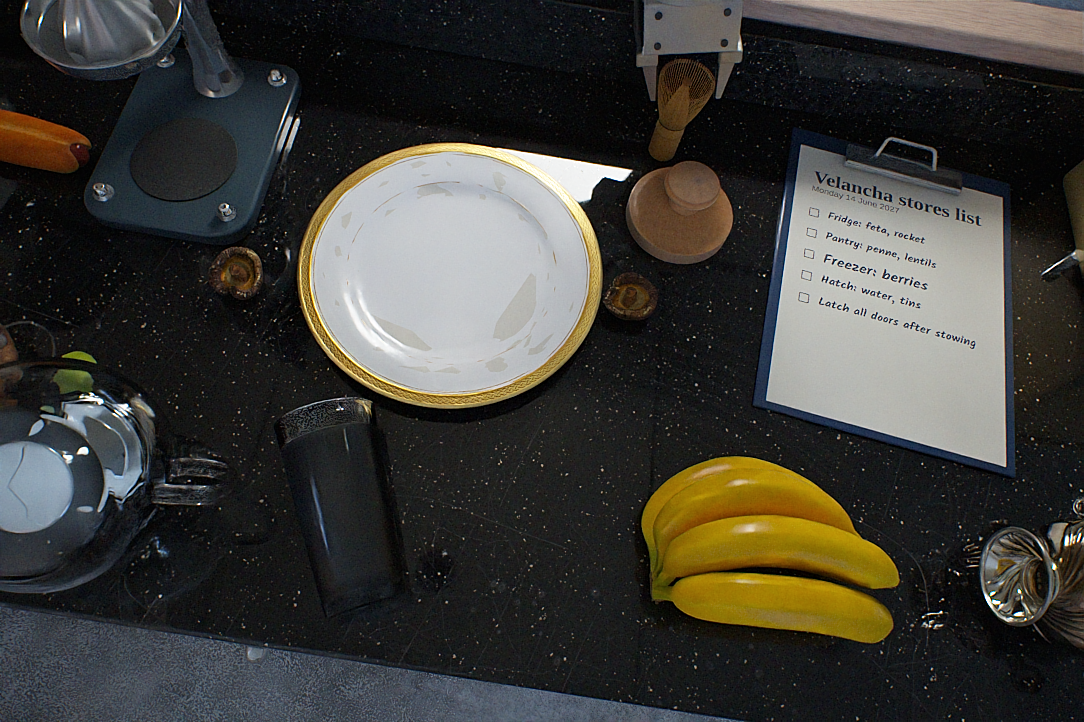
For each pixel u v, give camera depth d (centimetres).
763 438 60.3
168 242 63.3
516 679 51.4
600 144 71.5
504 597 53.6
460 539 55.0
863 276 67.0
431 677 132.4
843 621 47.1
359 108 70.9
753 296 65.8
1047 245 70.8
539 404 60.0
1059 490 60.5
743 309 65.1
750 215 69.4
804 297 65.6
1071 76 68.4
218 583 52.5
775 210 69.9
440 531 55.2
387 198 65.2
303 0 71.0
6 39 70.9
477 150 67.4
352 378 59.6
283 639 51.3
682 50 59.4
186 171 64.1
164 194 63.0
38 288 60.6
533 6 67.9
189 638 132.1
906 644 54.5
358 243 63.5
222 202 63.3
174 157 64.6
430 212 65.7
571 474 57.8
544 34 70.7
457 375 58.5
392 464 57.0
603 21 68.3
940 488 59.7
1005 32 63.8
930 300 66.5
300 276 60.7
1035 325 66.9
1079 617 49.2
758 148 72.8
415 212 65.6
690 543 49.1
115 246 62.8
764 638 53.9
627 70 73.3
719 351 63.2
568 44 71.4
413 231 64.8
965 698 53.3
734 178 71.1
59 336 59.1
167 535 53.5
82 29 48.7
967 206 71.3
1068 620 49.9
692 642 53.4
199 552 53.2
